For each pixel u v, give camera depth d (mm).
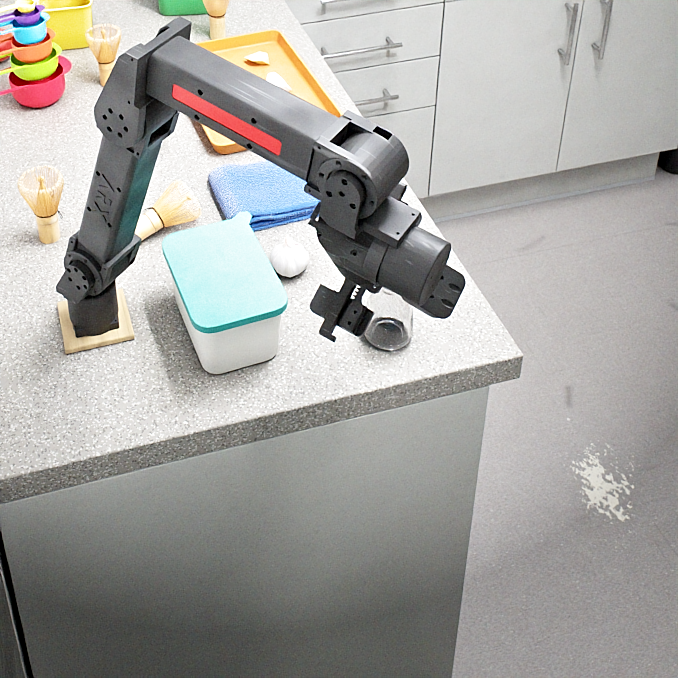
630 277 2594
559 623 1841
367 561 1315
